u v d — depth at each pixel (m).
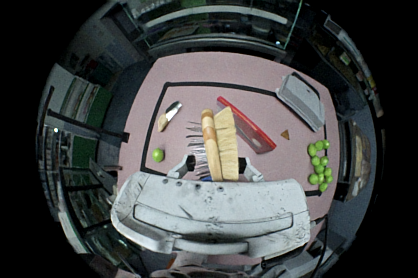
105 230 0.243
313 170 0.325
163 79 0.496
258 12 0.221
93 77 1.389
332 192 0.265
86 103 1.047
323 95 0.367
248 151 0.383
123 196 0.066
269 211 0.063
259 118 0.398
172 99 0.460
